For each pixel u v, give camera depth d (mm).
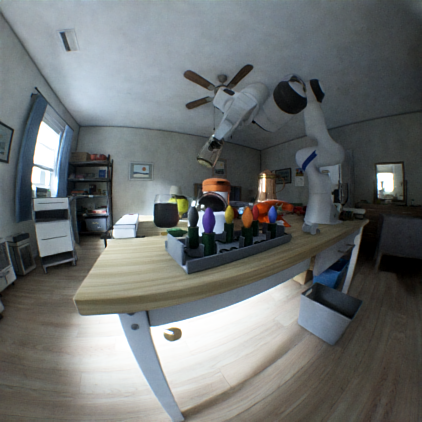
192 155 4000
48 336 401
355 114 1873
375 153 1890
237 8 622
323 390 264
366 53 605
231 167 4599
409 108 900
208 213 216
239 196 4769
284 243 313
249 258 237
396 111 1175
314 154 577
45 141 1476
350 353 396
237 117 273
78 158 2402
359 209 683
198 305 214
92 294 113
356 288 961
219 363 534
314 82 427
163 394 183
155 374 174
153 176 3588
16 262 763
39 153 1352
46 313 557
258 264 212
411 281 671
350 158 2400
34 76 667
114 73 1380
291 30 764
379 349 312
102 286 131
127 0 405
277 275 297
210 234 215
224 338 707
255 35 942
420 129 881
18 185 909
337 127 2565
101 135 2878
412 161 1192
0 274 459
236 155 4651
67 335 484
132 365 458
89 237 2593
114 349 524
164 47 1123
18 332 281
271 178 767
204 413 264
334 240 346
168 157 3711
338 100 1693
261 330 751
